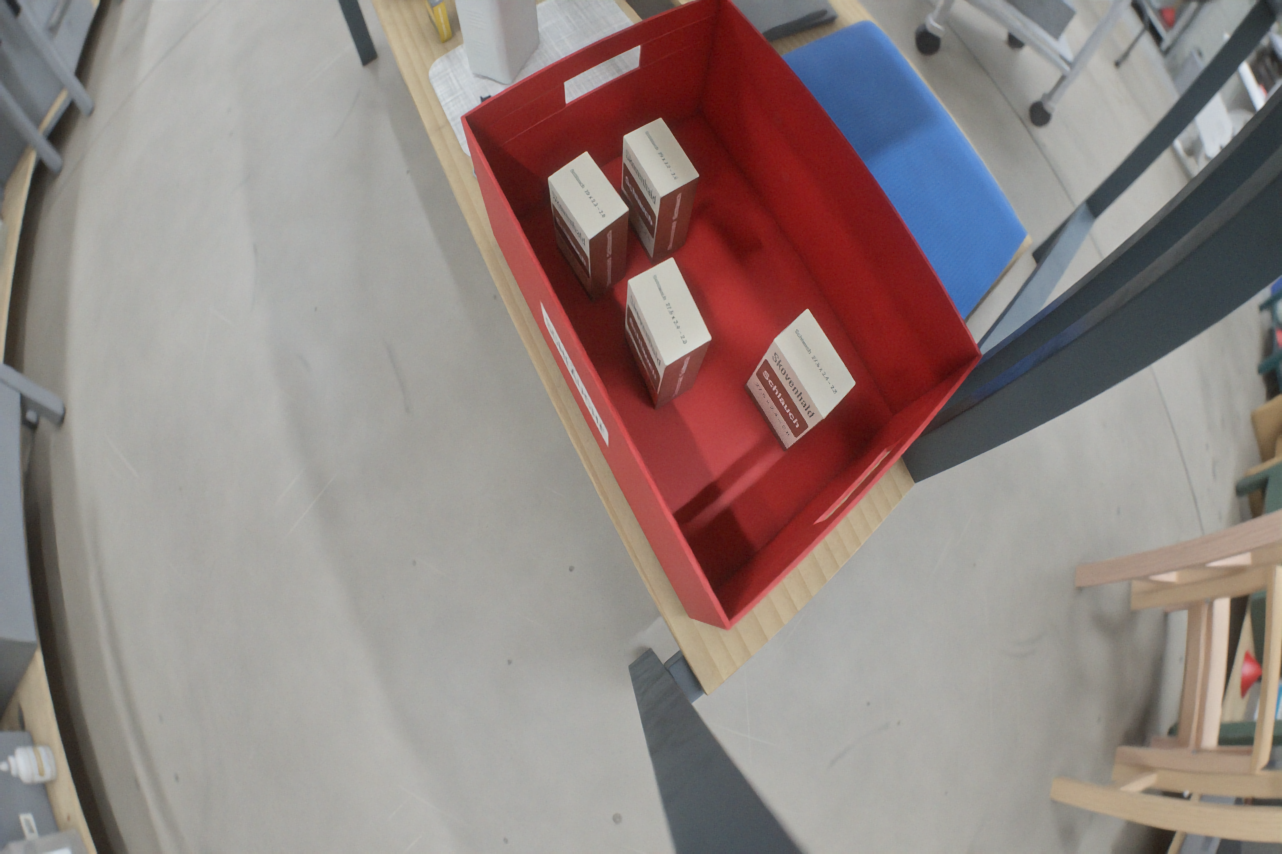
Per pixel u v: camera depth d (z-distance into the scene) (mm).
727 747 640
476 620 659
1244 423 905
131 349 696
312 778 571
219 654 594
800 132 462
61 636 516
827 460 510
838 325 548
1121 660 688
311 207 794
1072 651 692
